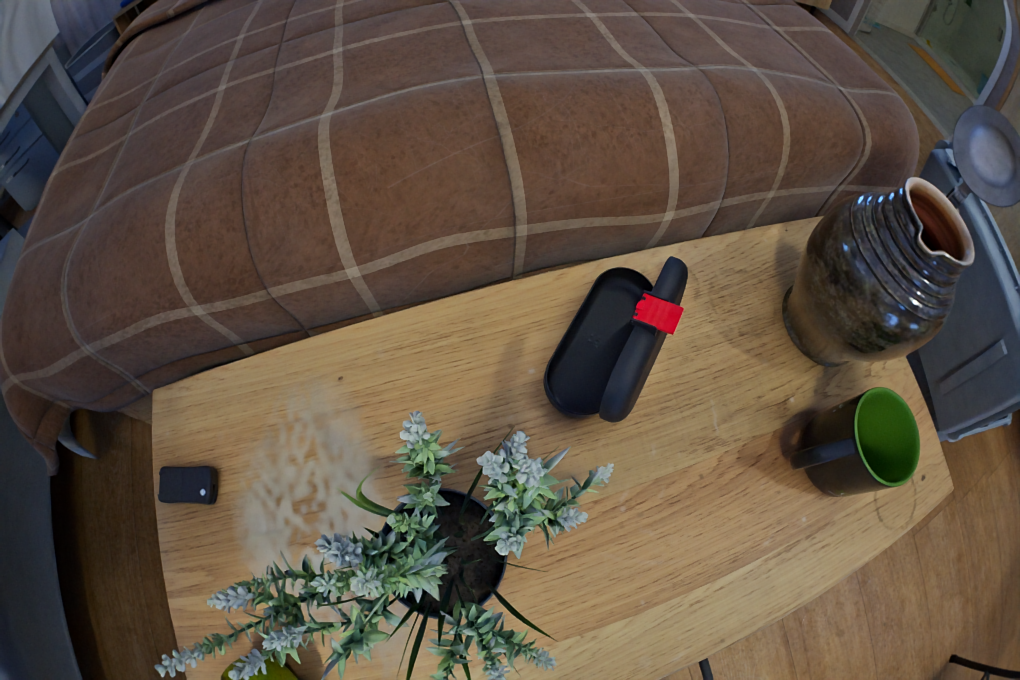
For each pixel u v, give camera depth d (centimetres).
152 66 48.0
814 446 35.2
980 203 44.1
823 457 30.9
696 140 38.6
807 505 36.2
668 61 40.9
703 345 42.2
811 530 35.3
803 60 45.3
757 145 40.0
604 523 36.1
